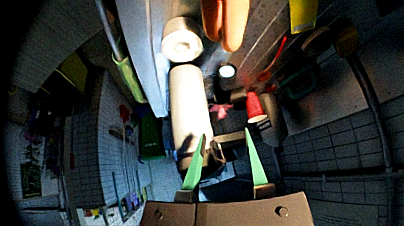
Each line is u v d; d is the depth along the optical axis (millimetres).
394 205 215
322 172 492
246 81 416
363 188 326
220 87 332
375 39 214
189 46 179
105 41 596
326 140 466
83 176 587
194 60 262
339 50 244
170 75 238
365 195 317
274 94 543
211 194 966
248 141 142
